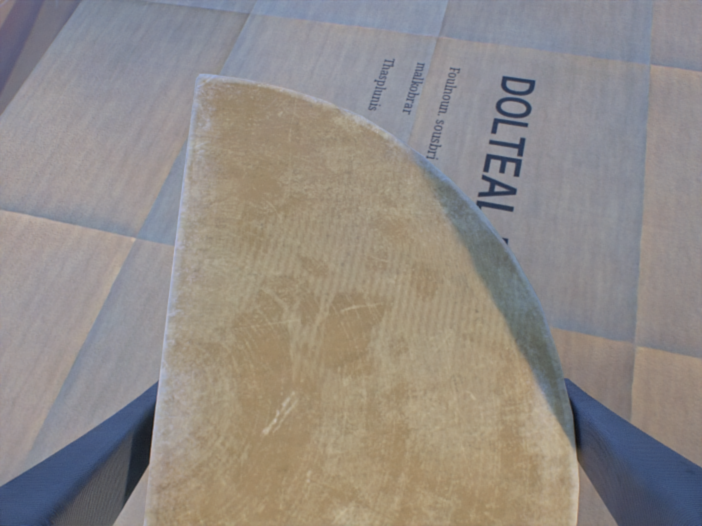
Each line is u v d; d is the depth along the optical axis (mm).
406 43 213
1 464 151
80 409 157
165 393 90
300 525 85
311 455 89
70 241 183
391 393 94
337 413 92
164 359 93
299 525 85
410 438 91
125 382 159
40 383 161
